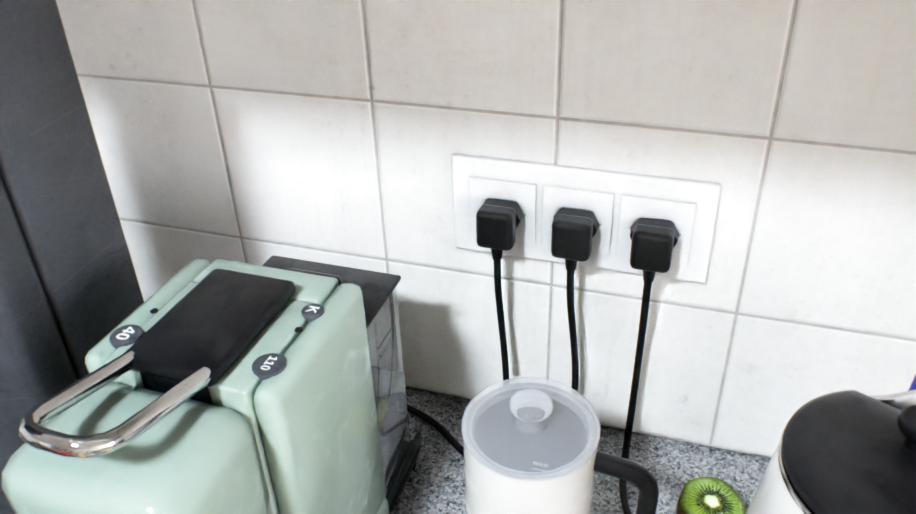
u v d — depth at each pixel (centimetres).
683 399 66.1
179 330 43.1
